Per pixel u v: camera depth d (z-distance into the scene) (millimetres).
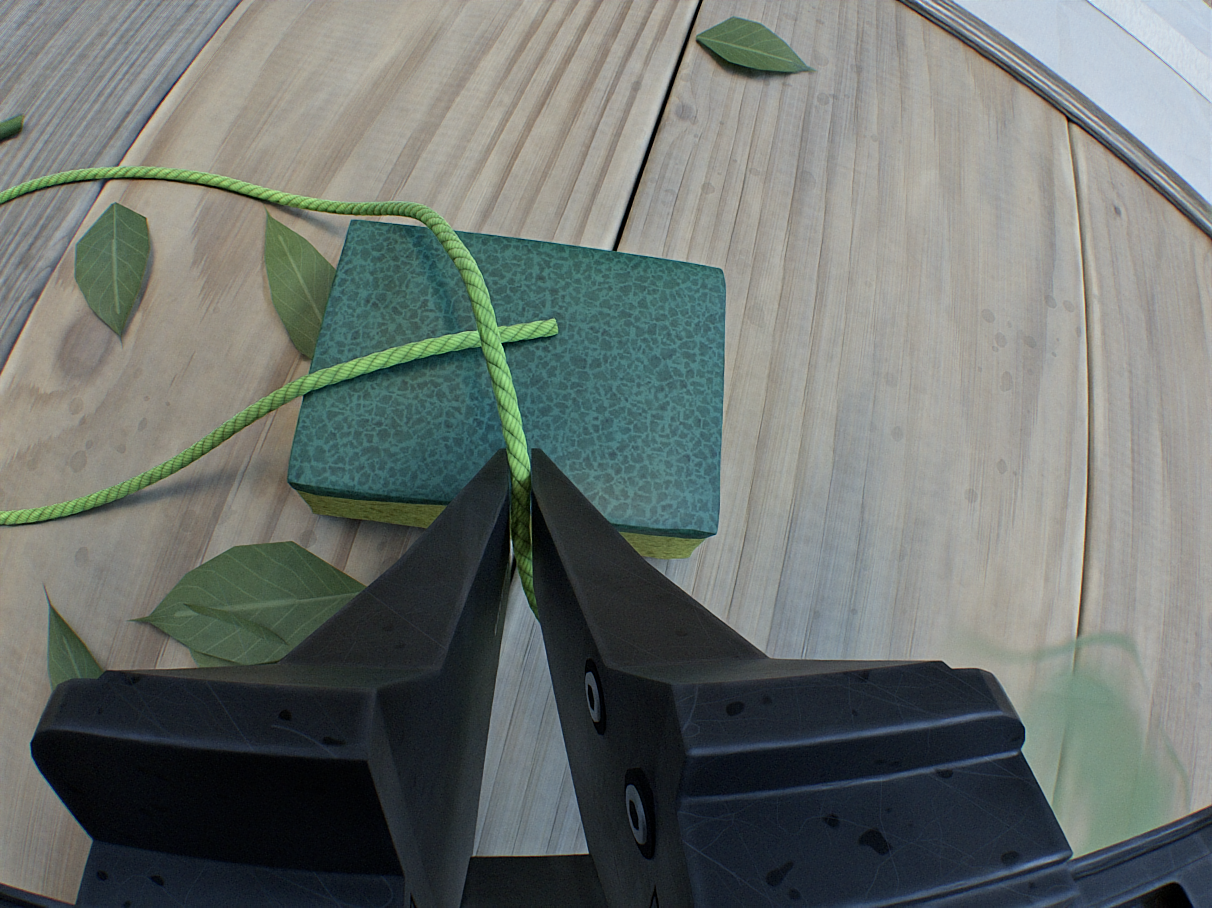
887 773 53
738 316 188
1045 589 177
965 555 177
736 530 170
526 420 142
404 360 138
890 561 173
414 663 71
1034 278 211
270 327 167
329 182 183
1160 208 238
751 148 208
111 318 159
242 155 182
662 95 211
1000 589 175
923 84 233
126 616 140
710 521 141
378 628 75
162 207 173
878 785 52
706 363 152
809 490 176
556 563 95
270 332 167
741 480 174
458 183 188
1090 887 61
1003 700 53
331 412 136
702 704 51
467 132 194
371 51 200
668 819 53
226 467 155
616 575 89
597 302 152
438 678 69
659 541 147
